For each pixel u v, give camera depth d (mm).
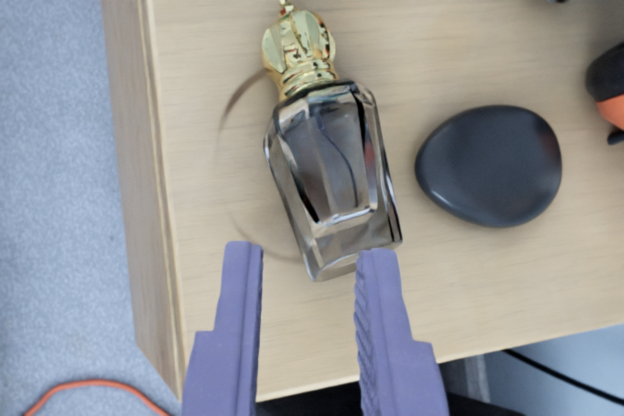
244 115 376
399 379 177
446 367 977
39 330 866
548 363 780
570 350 742
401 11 405
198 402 168
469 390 923
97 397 878
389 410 170
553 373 739
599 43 439
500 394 881
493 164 388
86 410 873
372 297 204
